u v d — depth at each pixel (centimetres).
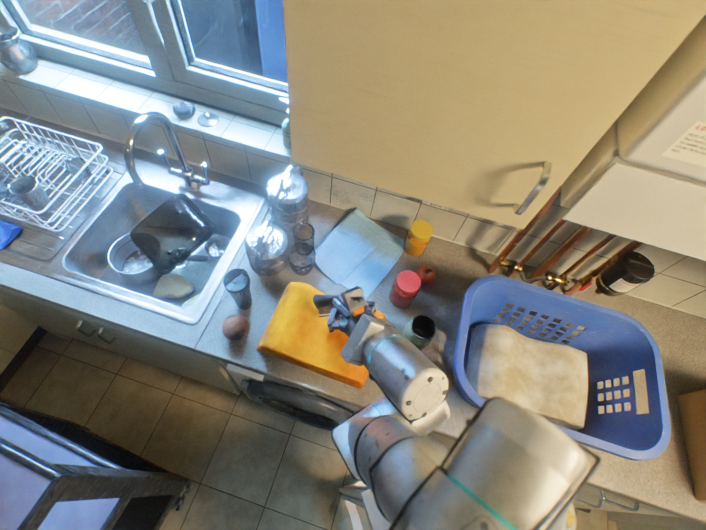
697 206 59.7
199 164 138.9
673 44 41.8
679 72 48.9
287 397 125.3
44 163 121.6
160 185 132.9
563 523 38.6
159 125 127.8
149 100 128.5
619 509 127.4
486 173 63.7
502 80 50.4
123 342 146.2
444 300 120.6
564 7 41.9
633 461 101.6
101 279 131.8
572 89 48.7
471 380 105.3
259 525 161.3
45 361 186.3
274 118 126.4
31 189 117.9
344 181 123.7
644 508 114.1
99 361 188.6
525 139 56.5
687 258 108.1
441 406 69.9
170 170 128.7
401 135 62.5
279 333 103.3
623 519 165.3
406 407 62.7
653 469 101.0
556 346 107.7
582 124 52.1
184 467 169.4
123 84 131.3
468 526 31.0
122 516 143.0
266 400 149.8
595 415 103.9
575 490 31.9
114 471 101.0
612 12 41.0
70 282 112.0
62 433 154.9
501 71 49.5
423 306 118.9
